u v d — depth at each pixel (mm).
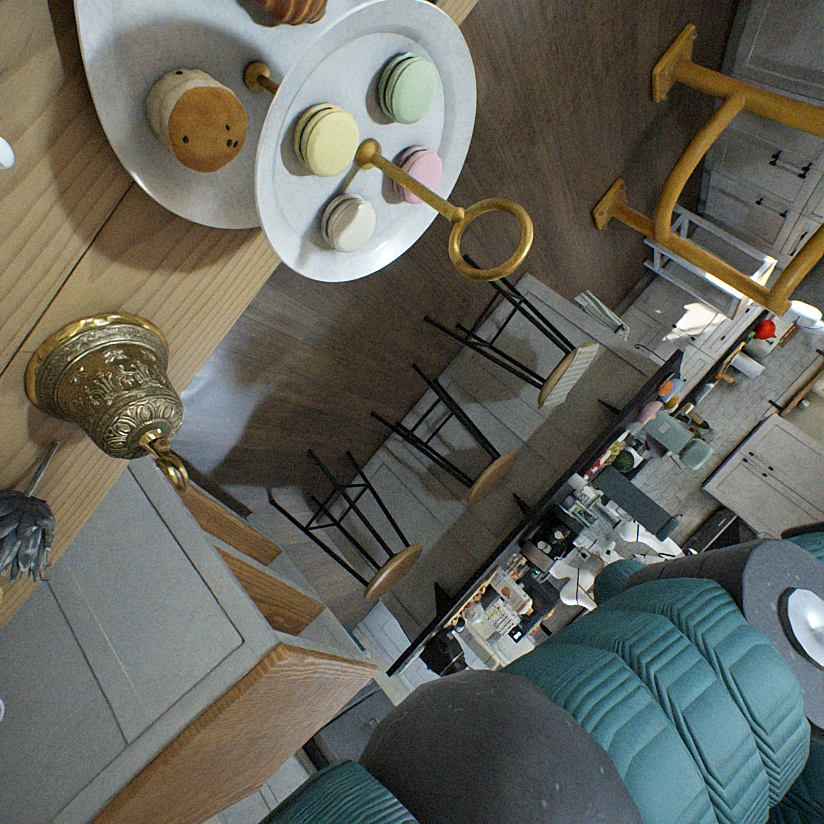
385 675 5353
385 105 379
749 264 4136
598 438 2267
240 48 434
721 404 4592
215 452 2036
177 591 1214
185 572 1233
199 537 1263
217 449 2033
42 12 356
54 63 370
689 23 2401
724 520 4019
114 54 377
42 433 546
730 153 3327
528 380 2267
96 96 379
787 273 2314
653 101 2637
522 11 1664
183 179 471
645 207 3503
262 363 1890
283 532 2905
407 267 2115
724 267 2718
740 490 4143
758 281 3520
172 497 1316
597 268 3622
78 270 465
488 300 2800
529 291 2862
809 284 4481
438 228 2093
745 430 4489
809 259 2222
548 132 2189
